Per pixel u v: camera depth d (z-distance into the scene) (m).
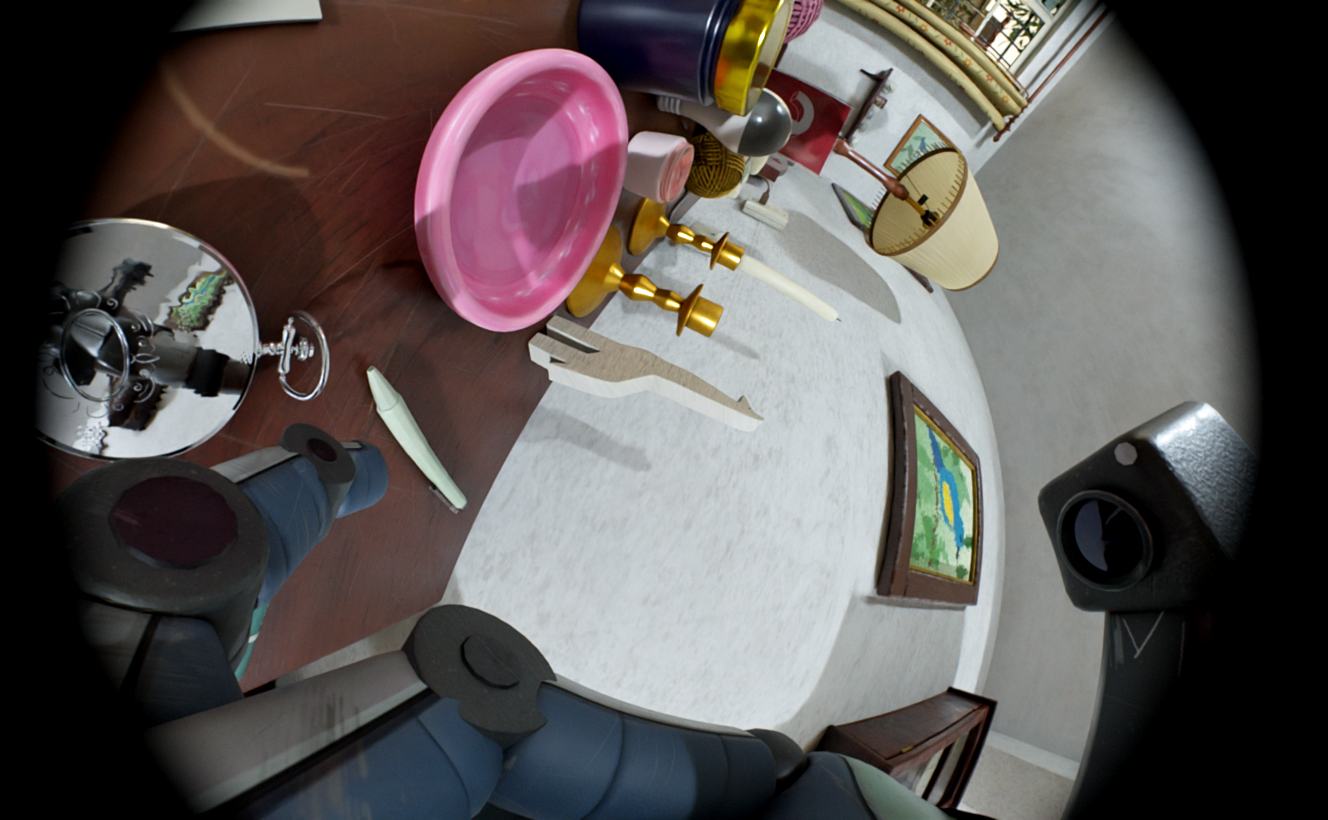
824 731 0.155
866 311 0.485
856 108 0.716
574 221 0.130
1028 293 0.378
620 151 0.097
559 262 0.137
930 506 0.309
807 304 0.271
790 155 0.164
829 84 0.662
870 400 0.372
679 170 0.159
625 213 0.212
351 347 0.053
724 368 0.330
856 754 0.094
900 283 0.671
